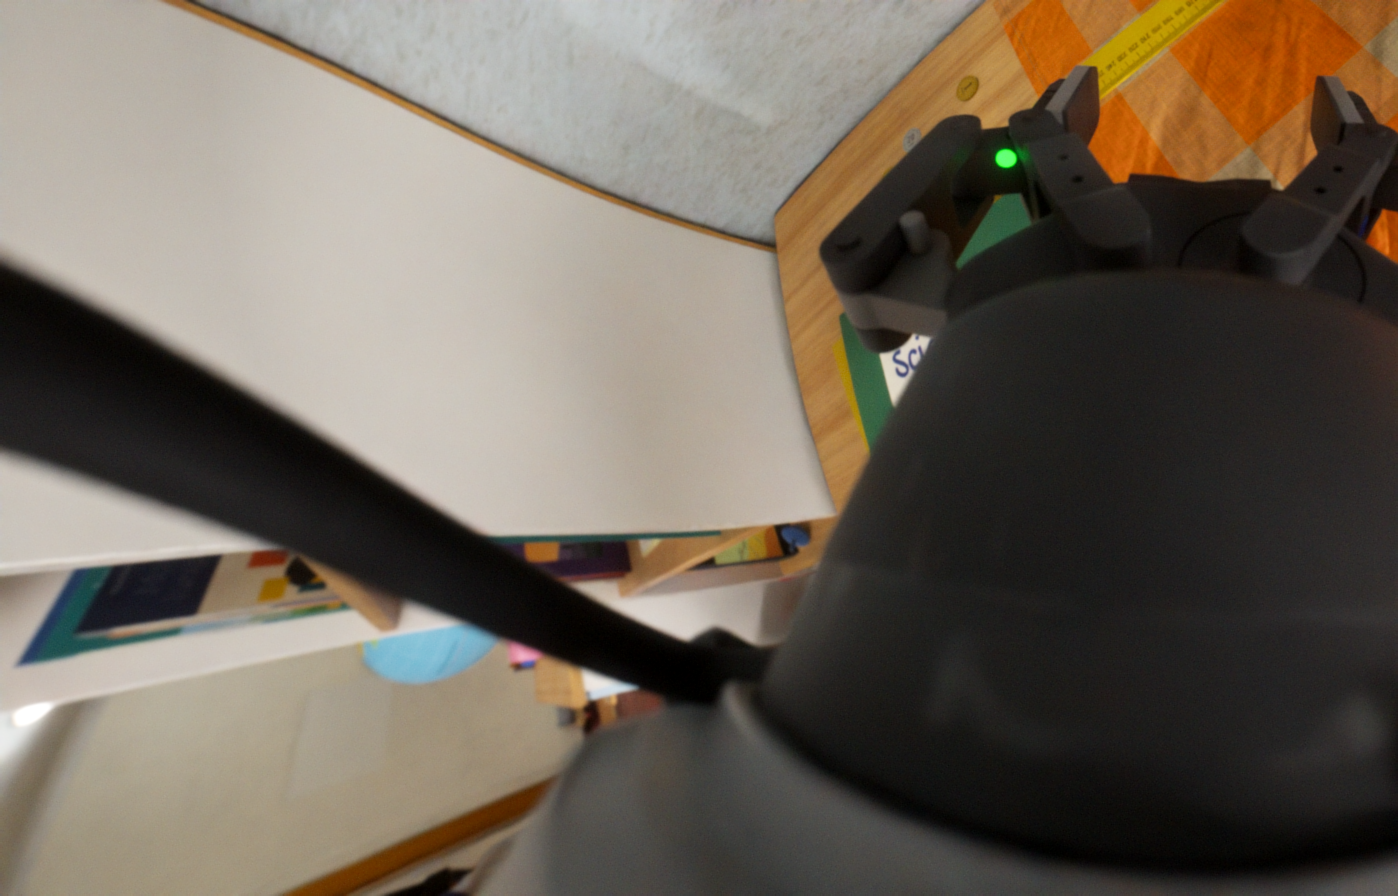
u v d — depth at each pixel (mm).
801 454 296
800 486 269
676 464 186
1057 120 125
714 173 356
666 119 297
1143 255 77
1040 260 80
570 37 206
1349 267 81
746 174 382
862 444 270
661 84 281
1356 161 103
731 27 303
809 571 534
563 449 112
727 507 197
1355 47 291
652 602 294
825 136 420
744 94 340
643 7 243
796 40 348
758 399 299
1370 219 122
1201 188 103
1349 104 143
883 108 417
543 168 211
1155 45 336
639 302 248
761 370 324
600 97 243
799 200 409
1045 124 123
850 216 82
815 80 380
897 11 394
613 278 235
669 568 215
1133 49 340
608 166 271
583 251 218
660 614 288
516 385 105
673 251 313
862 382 269
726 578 382
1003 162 121
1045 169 95
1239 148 287
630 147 281
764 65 340
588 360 172
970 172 119
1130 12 361
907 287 77
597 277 220
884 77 426
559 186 221
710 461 215
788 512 240
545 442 103
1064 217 81
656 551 229
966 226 112
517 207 171
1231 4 335
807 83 377
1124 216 80
